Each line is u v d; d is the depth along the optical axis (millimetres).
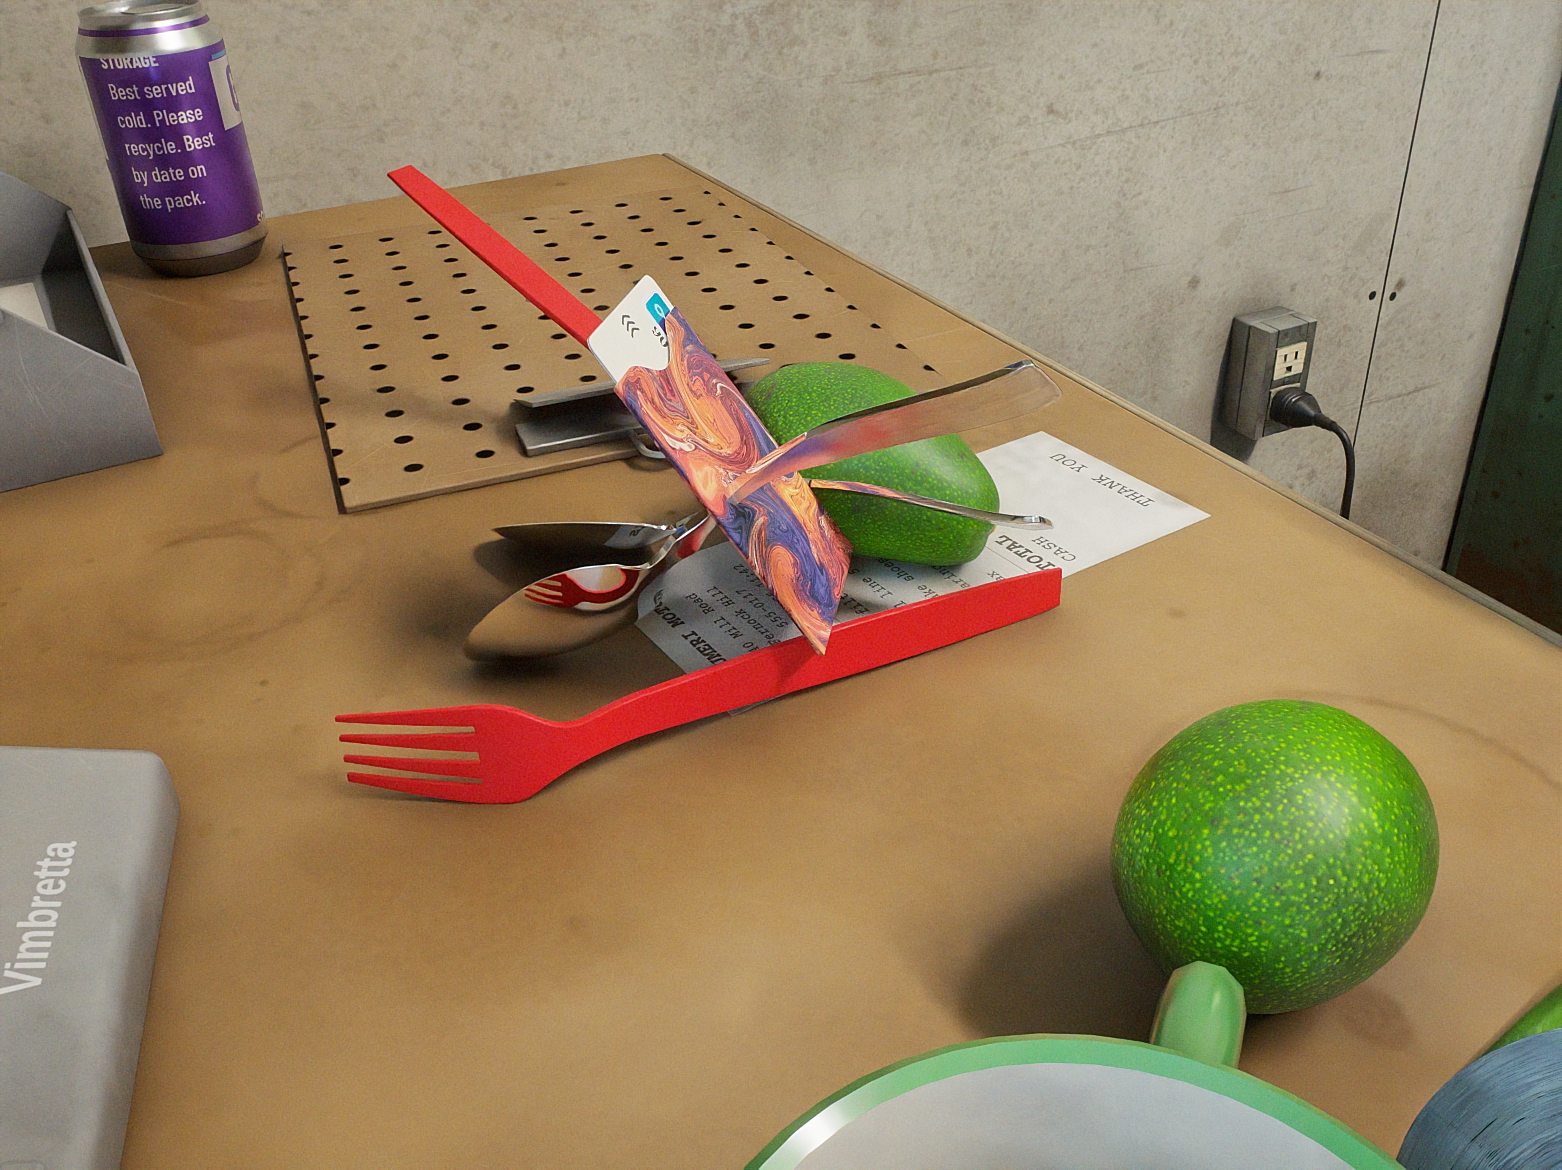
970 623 386
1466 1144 166
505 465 488
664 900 306
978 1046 159
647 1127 256
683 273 656
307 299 646
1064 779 336
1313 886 236
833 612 369
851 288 639
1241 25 1092
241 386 568
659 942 296
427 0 812
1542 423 1401
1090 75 1048
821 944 293
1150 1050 158
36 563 448
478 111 854
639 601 361
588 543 416
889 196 1016
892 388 411
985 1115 162
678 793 337
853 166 991
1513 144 1301
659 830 326
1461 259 1341
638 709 342
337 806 338
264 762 354
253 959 296
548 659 389
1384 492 1454
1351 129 1197
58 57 741
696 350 371
